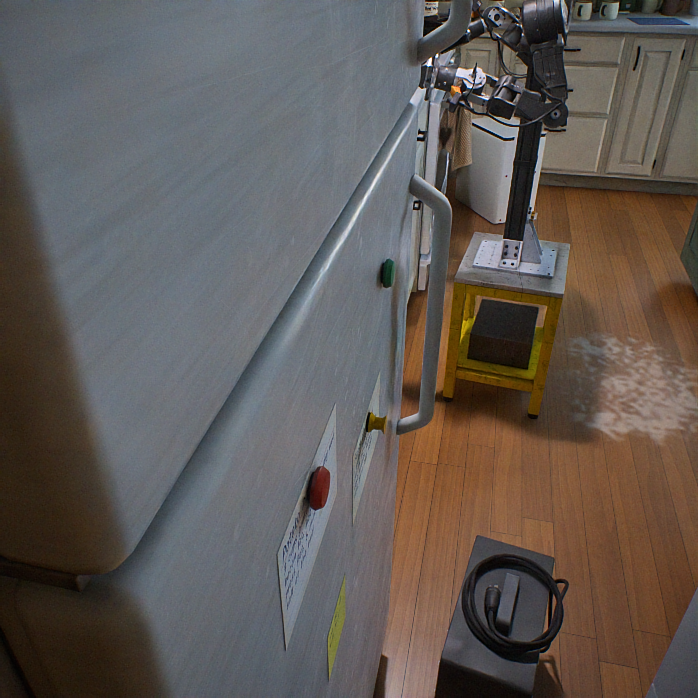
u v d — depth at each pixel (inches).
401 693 54.21
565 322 103.96
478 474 75.56
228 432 11.77
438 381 90.75
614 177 153.07
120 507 7.89
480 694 44.58
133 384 7.80
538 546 66.88
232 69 9.52
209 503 10.80
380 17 19.99
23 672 11.03
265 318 12.47
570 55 138.31
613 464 76.91
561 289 74.20
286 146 12.45
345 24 15.80
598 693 54.19
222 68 9.18
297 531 17.28
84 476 7.25
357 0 16.73
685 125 140.69
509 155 128.82
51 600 8.88
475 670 43.74
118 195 6.98
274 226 12.33
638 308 107.66
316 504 17.79
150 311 7.99
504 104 62.28
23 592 9.01
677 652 36.28
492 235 86.87
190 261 8.92
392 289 31.00
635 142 144.78
